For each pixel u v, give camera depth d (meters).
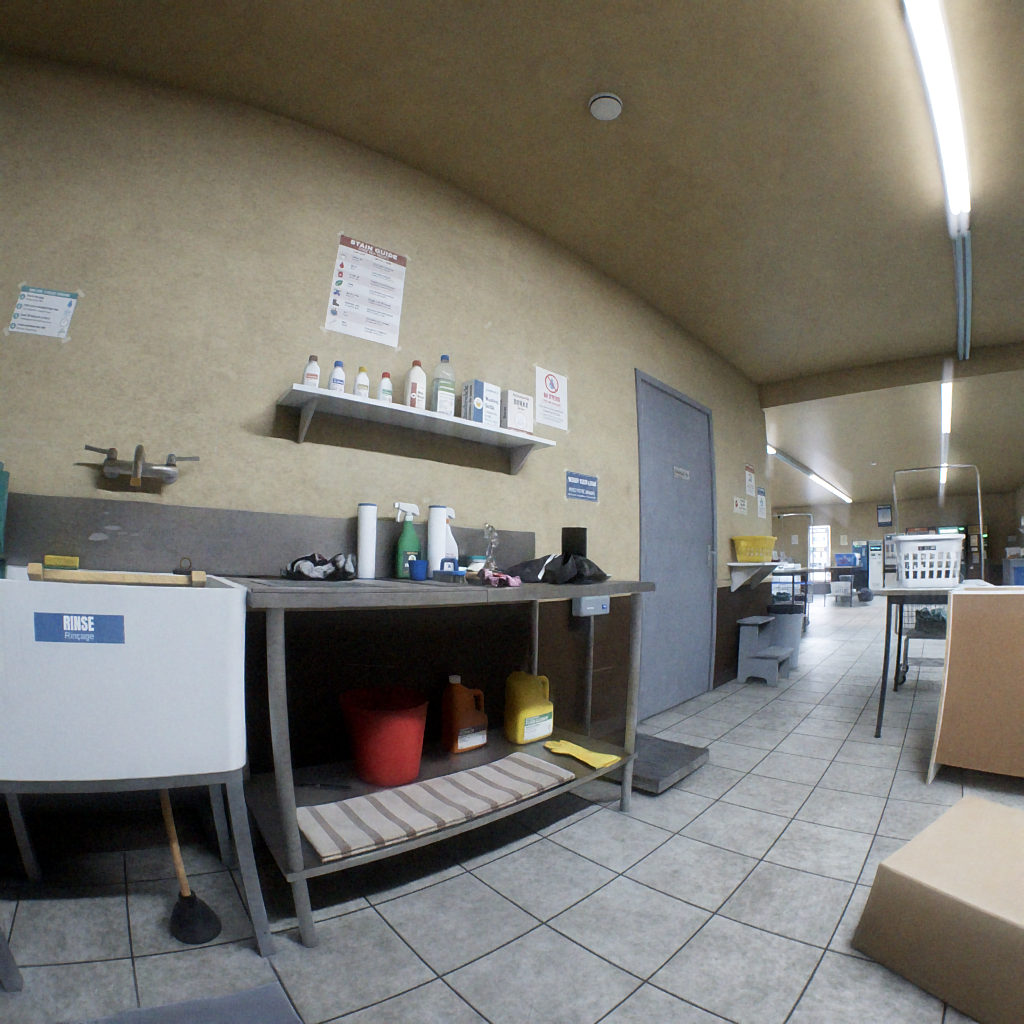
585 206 2.072
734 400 3.828
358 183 1.624
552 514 2.253
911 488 9.154
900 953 0.566
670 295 2.870
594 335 2.552
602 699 2.448
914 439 5.392
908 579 1.962
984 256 1.659
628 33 1.058
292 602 0.869
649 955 0.829
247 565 1.355
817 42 0.900
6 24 0.501
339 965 0.769
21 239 0.825
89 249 0.989
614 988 0.731
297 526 1.470
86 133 0.892
